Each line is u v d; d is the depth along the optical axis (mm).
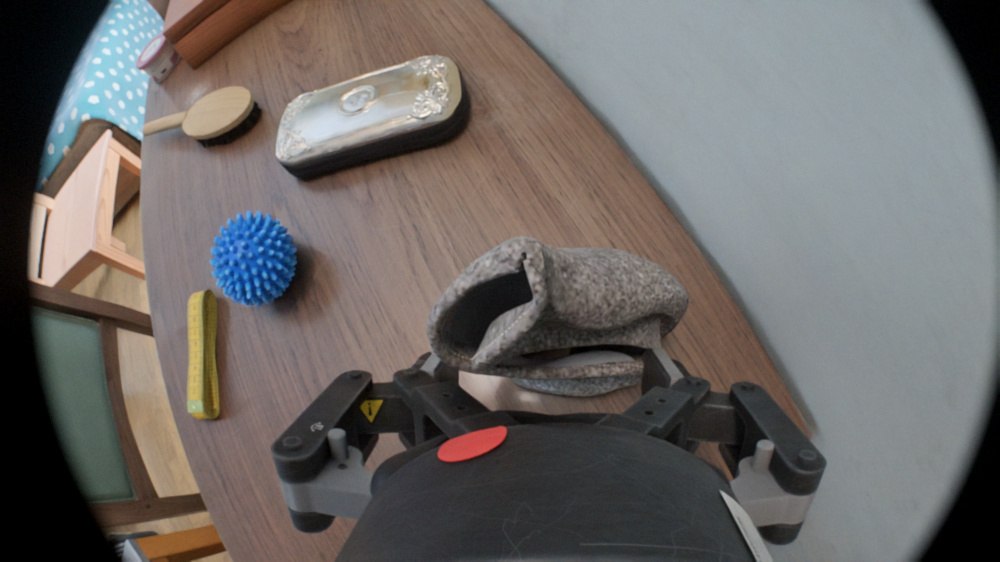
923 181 101
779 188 190
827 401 226
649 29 211
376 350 288
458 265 300
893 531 176
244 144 358
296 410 279
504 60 351
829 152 144
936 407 126
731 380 261
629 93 277
